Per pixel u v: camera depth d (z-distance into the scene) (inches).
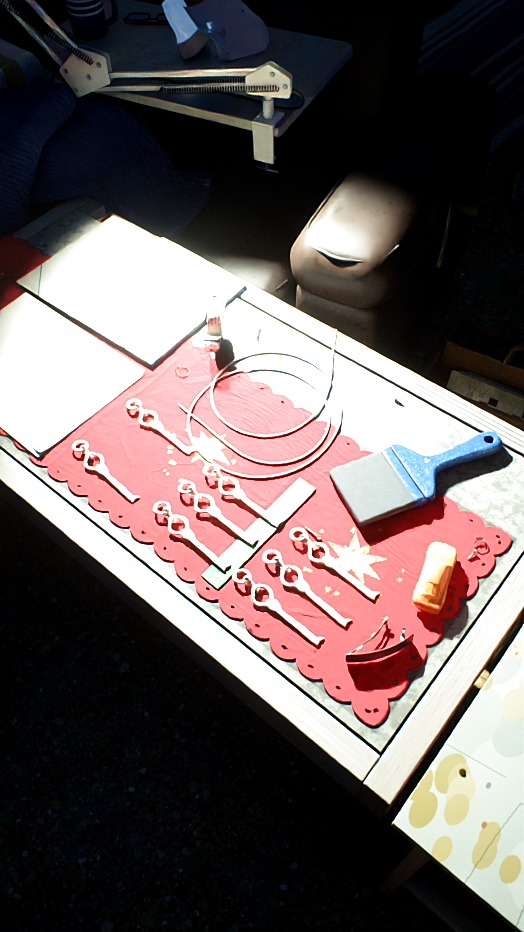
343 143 75.13
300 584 35.90
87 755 54.46
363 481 38.81
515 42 116.72
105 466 40.58
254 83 52.37
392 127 57.62
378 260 49.07
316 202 63.74
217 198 64.48
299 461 40.63
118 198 60.27
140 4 67.00
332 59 59.61
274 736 54.79
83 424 42.76
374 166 54.49
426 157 55.06
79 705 56.68
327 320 54.28
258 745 54.44
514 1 125.33
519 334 78.64
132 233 52.84
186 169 67.82
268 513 38.57
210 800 52.32
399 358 65.19
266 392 43.68
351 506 37.93
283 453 41.00
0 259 52.03
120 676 57.93
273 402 43.20
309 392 43.66
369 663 33.70
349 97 68.18
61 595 62.29
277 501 39.00
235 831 51.08
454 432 41.50
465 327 63.72
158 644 59.39
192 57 60.66
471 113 59.02
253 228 61.72
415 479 38.74
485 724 28.53
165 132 67.84
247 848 50.43
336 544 37.45
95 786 53.15
